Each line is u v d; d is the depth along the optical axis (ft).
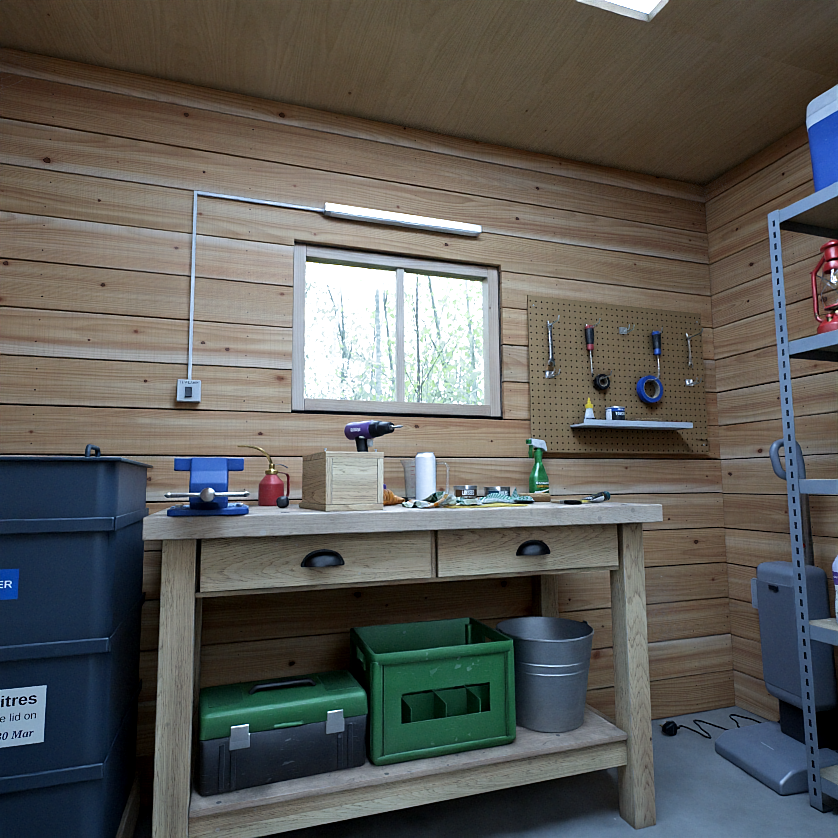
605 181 8.134
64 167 5.930
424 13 5.481
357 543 4.646
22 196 5.781
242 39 5.782
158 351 6.041
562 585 7.293
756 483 7.750
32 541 3.897
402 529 4.588
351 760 4.660
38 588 3.882
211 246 6.317
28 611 3.851
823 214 6.027
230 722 4.368
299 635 6.215
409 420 6.854
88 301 5.877
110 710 4.096
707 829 5.162
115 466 4.159
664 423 7.548
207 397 6.150
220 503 4.213
